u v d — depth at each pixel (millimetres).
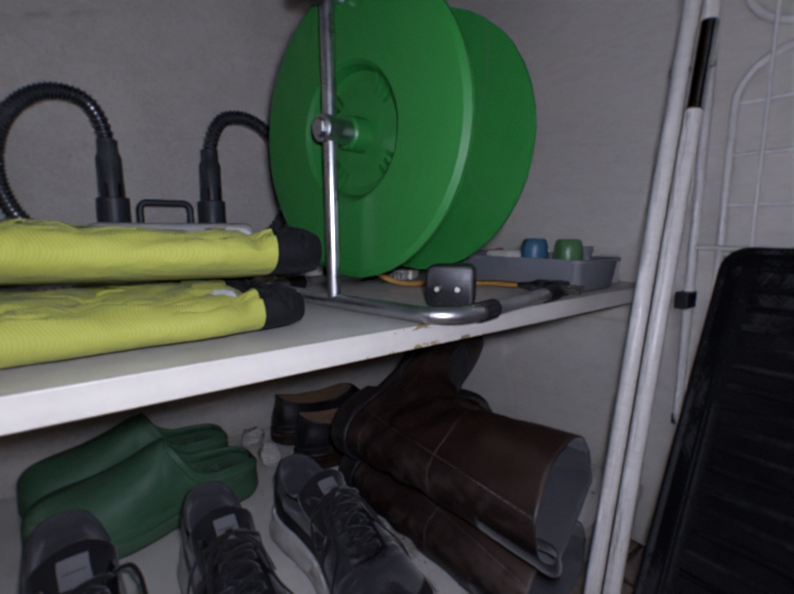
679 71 462
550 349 792
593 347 728
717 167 574
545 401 810
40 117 626
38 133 627
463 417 513
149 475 557
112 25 664
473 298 439
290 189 509
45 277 248
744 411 490
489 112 451
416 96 376
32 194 630
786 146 520
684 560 488
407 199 396
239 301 317
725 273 529
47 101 629
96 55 656
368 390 635
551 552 380
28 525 500
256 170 817
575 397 762
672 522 502
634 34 638
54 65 629
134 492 542
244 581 403
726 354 523
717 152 573
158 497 558
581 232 727
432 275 444
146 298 294
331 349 320
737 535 464
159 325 271
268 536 570
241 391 846
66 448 688
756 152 533
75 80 645
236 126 787
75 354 249
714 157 576
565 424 781
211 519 447
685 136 451
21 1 601
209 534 440
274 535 553
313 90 463
